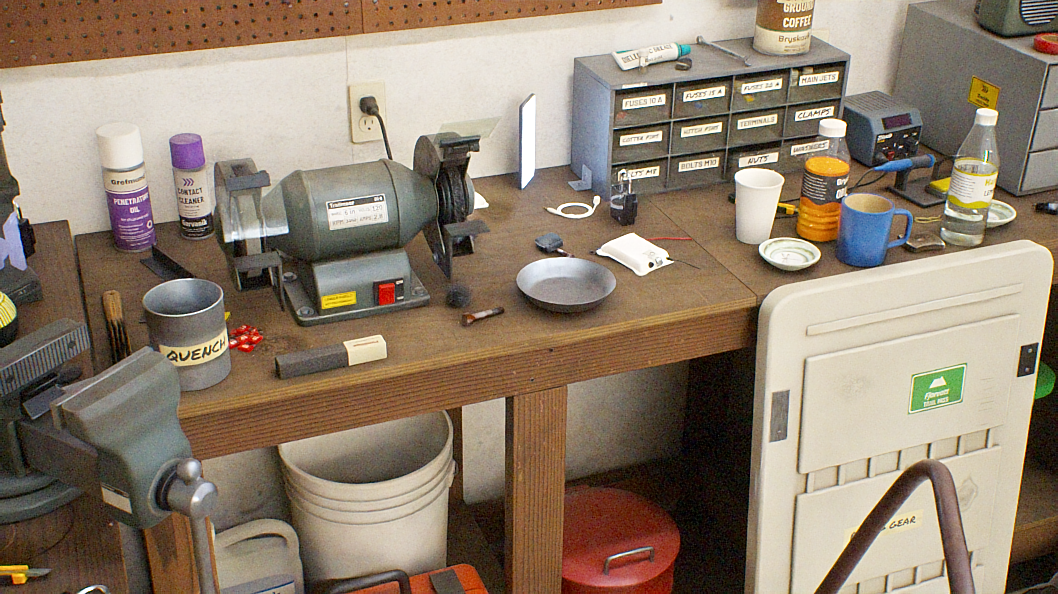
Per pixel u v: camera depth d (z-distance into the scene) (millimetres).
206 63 2008
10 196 1709
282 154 2127
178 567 1762
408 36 2113
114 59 1952
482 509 2576
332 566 2136
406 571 2157
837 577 1527
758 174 2058
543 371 1842
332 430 1751
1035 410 2734
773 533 2046
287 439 1730
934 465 1354
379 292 1809
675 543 2269
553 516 1987
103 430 1225
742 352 2741
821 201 2016
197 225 2027
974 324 2028
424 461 2315
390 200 1780
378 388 1746
